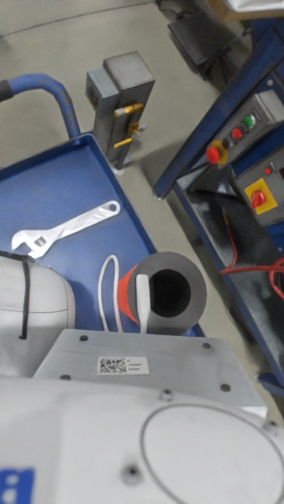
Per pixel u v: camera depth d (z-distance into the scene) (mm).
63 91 430
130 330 510
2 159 1129
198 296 310
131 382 153
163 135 1339
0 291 190
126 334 211
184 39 1350
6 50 1190
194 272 313
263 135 564
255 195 622
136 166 1281
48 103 1211
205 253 1314
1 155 1129
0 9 1207
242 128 573
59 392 58
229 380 161
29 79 392
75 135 488
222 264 1057
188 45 1351
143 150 1301
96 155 531
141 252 535
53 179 509
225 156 660
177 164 969
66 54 1266
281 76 497
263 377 1236
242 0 328
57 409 52
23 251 479
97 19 1338
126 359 176
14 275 199
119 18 1374
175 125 1365
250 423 56
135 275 295
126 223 534
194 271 313
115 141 1057
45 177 506
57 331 221
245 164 697
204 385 154
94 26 1327
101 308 496
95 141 498
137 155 1289
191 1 1468
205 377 162
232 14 362
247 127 549
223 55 1385
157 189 1200
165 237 1272
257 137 555
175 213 1301
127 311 322
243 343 1305
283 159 535
